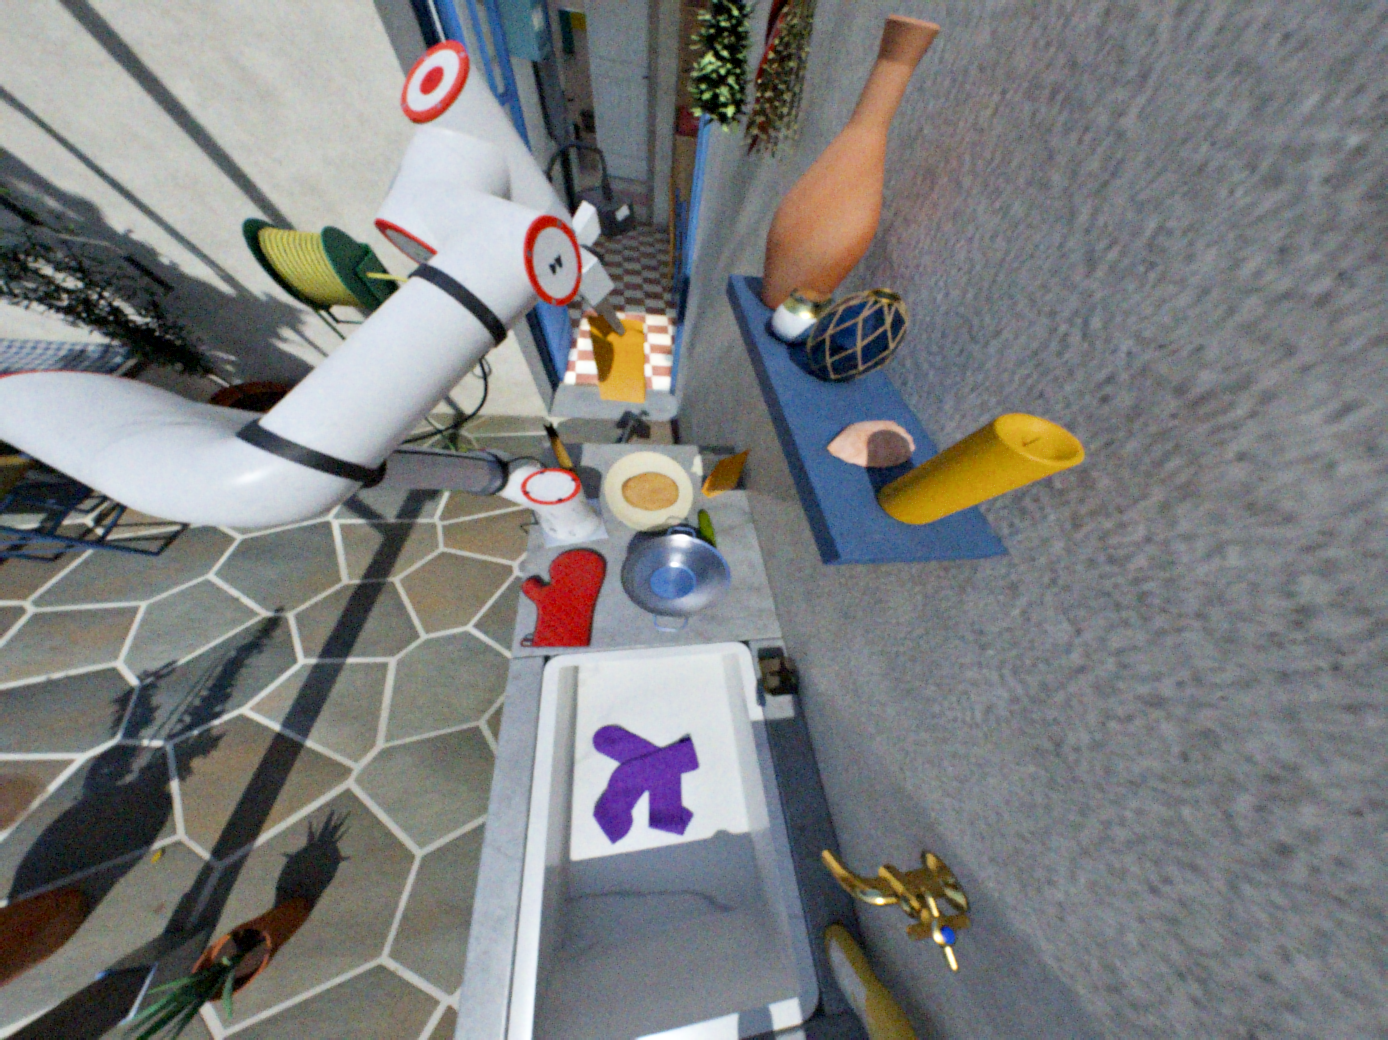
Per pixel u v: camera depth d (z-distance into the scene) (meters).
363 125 0.922
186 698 1.199
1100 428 0.225
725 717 0.784
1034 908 0.277
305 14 0.757
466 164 0.286
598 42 3.827
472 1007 0.431
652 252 3.700
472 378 1.817
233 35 0.776
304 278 1.091
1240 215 0.171
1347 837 0.151
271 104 0.876
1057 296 0.245
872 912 0.483
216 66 0.815
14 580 1.325
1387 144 0.137
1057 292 0.245
